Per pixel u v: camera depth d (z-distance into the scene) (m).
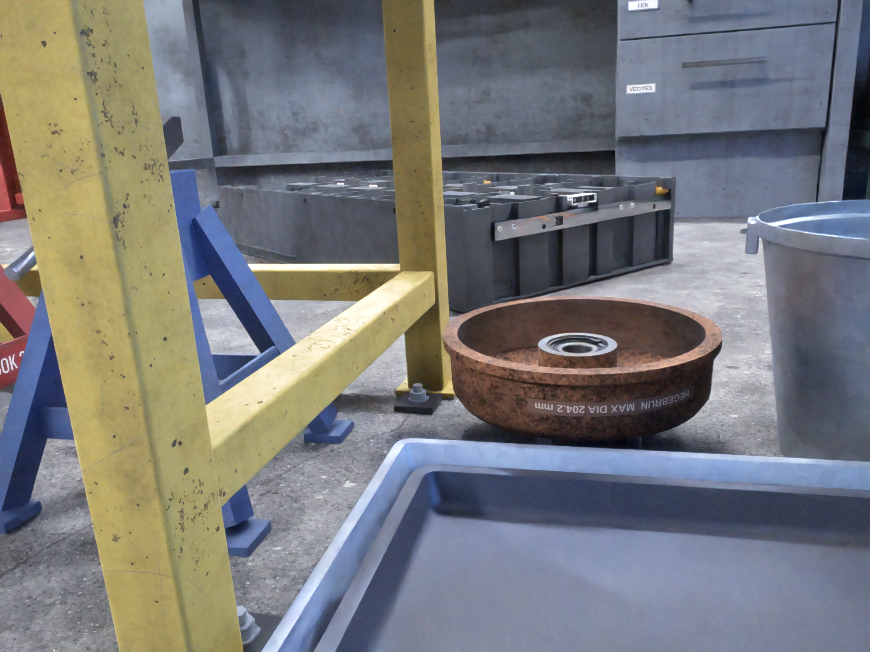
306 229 1.400
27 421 0.516
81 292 0.270
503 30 2.438
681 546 0.447
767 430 0.615
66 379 0.284
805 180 1.782
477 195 1.214
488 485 0.497
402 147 0.670
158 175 0.281
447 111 2.566
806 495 0.448
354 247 1.263
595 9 2.344
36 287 0.837
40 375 0.514
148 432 0.281
